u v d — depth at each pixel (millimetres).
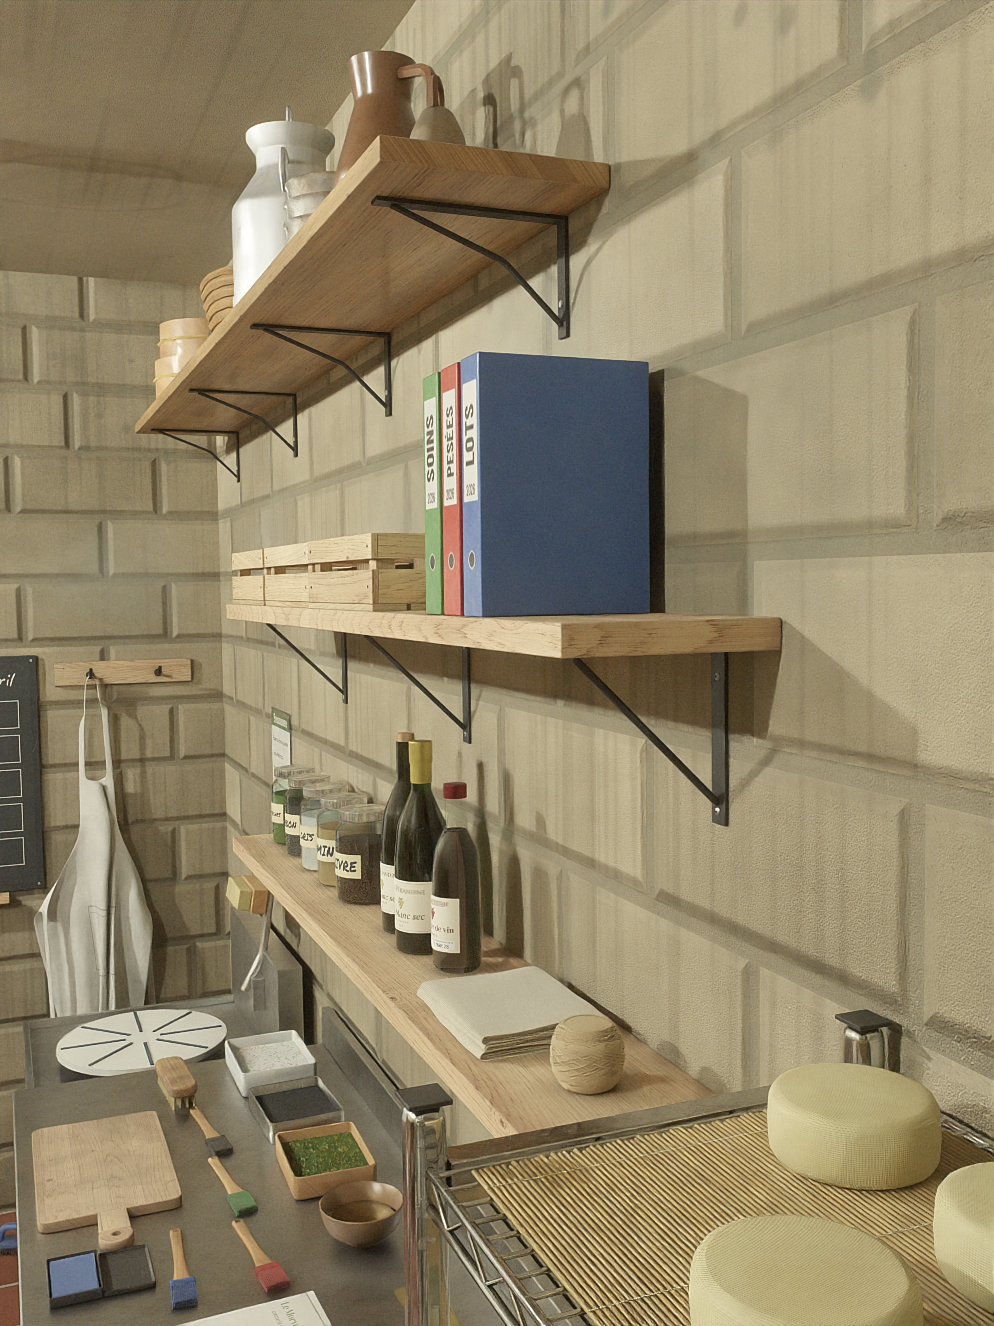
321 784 2261
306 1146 2139
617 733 1411
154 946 3847
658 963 1341
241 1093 2404
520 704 1671
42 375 3636
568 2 1460
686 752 1270
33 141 2553
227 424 3328
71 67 2193
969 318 884
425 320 1974
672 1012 1317
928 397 925
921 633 941
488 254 1452
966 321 886
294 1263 1812
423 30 1933
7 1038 3700
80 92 2304
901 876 972
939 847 931
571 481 1247
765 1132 871
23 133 2507
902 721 964
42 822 3704
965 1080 915
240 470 3481
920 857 951
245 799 3593
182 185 2844
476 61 1734
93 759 3749
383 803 2290
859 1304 586
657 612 1316
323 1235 1889
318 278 1762
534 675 1623
